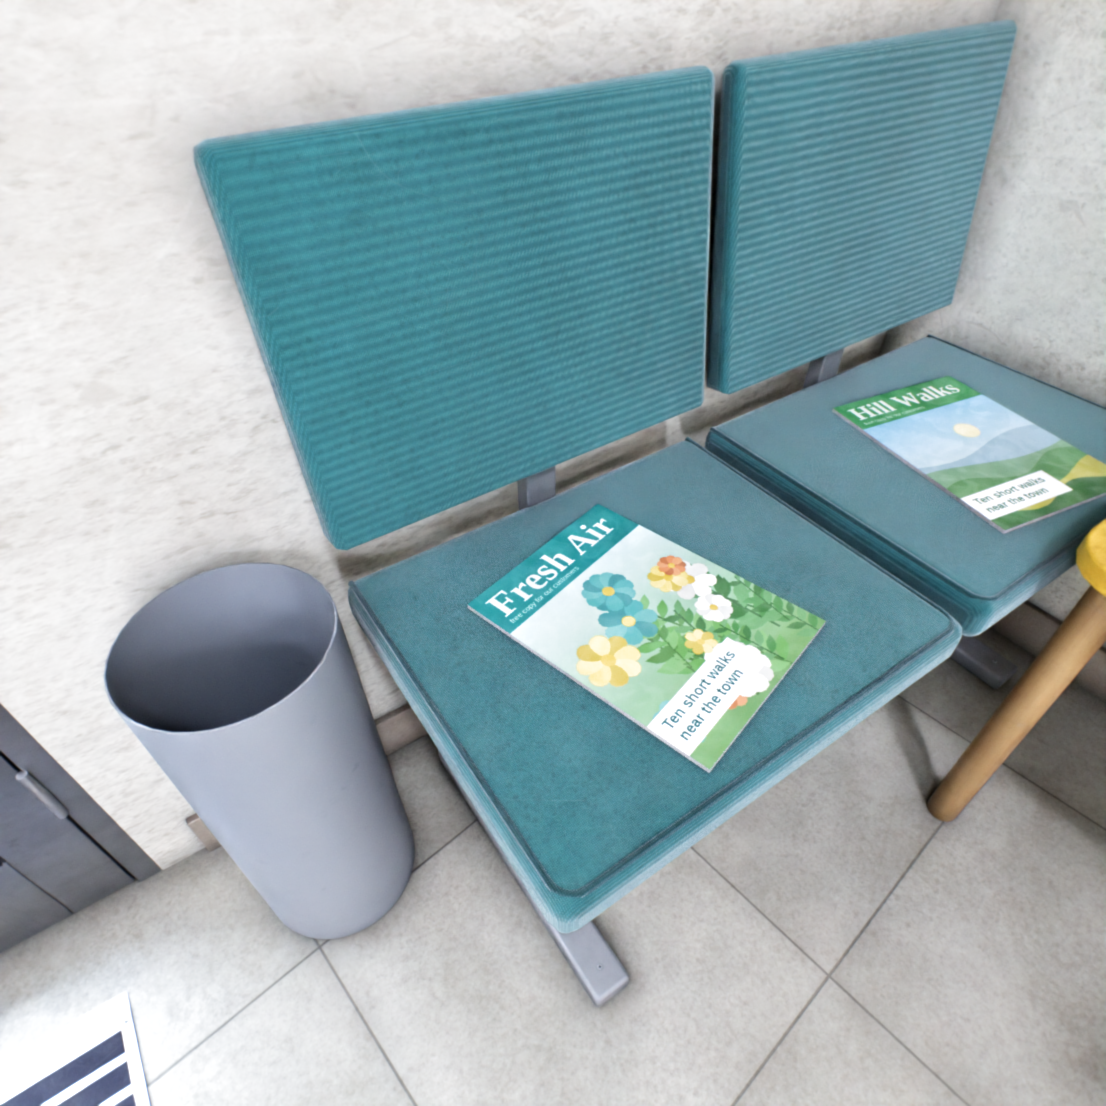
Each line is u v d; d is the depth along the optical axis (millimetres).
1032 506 792
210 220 543
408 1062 792
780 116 728
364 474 650
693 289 769
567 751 576
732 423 931
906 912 904
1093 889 923
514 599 695
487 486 735
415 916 905
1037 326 1006
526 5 582
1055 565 740
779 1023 816
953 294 1056
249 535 726
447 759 600
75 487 600
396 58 551
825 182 805
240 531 717
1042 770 1048
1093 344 958
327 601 682
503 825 536
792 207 795
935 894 920
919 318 1145
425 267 594
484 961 866
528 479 785
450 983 849
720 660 637
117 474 614
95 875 884
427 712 613
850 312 938
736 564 735
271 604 735
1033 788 1027
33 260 496
